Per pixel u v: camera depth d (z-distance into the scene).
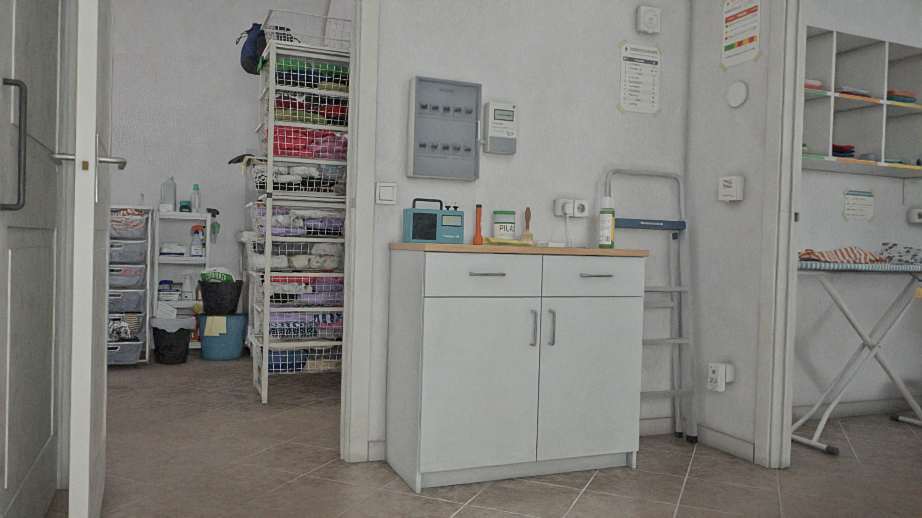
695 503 2.379
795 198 2.794
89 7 1.543
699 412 3.167
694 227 3.221
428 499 2.344
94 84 1.552
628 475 2.654
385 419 2.766
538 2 2.971
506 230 2.796
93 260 1.575
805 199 3.582
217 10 5.271
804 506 2.381
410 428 2.469
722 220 3.058
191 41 5.317
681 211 3.215
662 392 3.058
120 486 2.381
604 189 3.122
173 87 5.292
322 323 3.862
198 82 5.358
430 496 2.372
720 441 3.027
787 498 2.454
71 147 2.317
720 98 3.084
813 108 3.309
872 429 3.471
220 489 2.380
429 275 2.375
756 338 2.868
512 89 2.936
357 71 2.685
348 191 2.726
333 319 3.832
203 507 2.217
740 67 2.979
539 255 2.533
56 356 2.237
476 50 2.869
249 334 4.154
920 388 3.955
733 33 3.018
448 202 2.841
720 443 3.027
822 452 3.040
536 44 2.973
